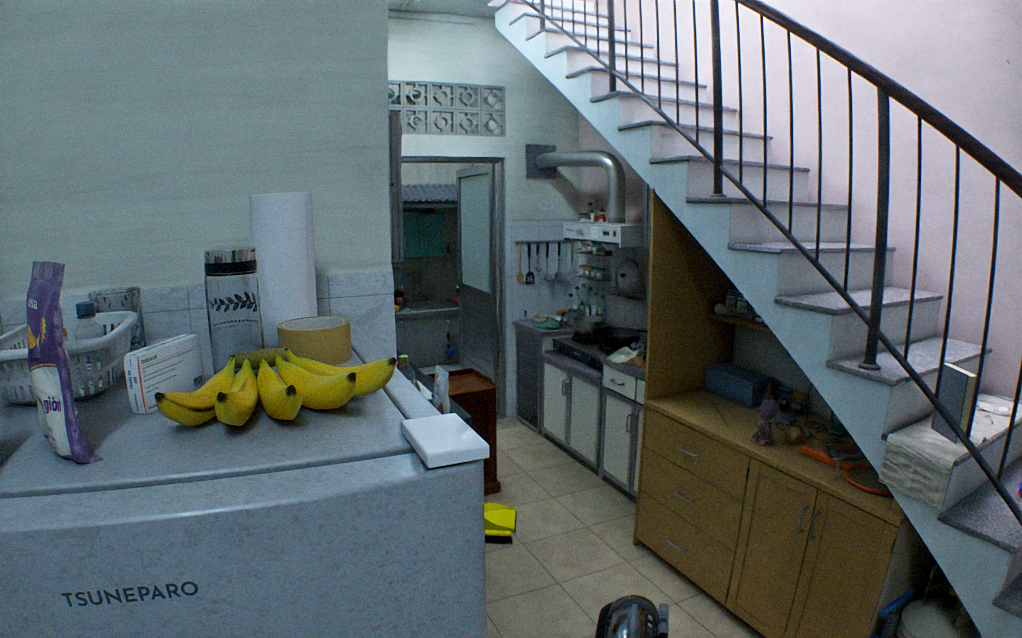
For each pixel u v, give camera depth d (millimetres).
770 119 2902
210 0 868
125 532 344
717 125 2216
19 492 361
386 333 1088
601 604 2462
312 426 523
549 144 4658
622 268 4253
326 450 470
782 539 2004
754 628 2123
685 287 2758
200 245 941
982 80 1781
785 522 1991
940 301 2110
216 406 465
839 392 1761
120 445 459
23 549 315
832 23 2413
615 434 3527
